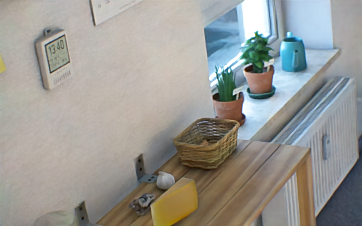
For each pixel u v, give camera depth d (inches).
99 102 82.20
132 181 88.94
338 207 139.18
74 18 77.31
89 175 81.93
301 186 92.50
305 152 91.02
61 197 78.29
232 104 113.06
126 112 86.61
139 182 90.20
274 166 88.87
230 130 91.09
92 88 80.94
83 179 81.11
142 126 89.61
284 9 141.64
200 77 99.91
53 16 74.59
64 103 77.30
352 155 139.15
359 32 151.62
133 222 81.58
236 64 129.78
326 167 127.73
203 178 88.41
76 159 79.79
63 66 75.29
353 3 147.11
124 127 86.56
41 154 75.07
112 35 83.00
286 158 90.27
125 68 85.63
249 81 123.23
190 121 98.83
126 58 85.60
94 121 81.78
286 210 115.28
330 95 130.11
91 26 79.77
